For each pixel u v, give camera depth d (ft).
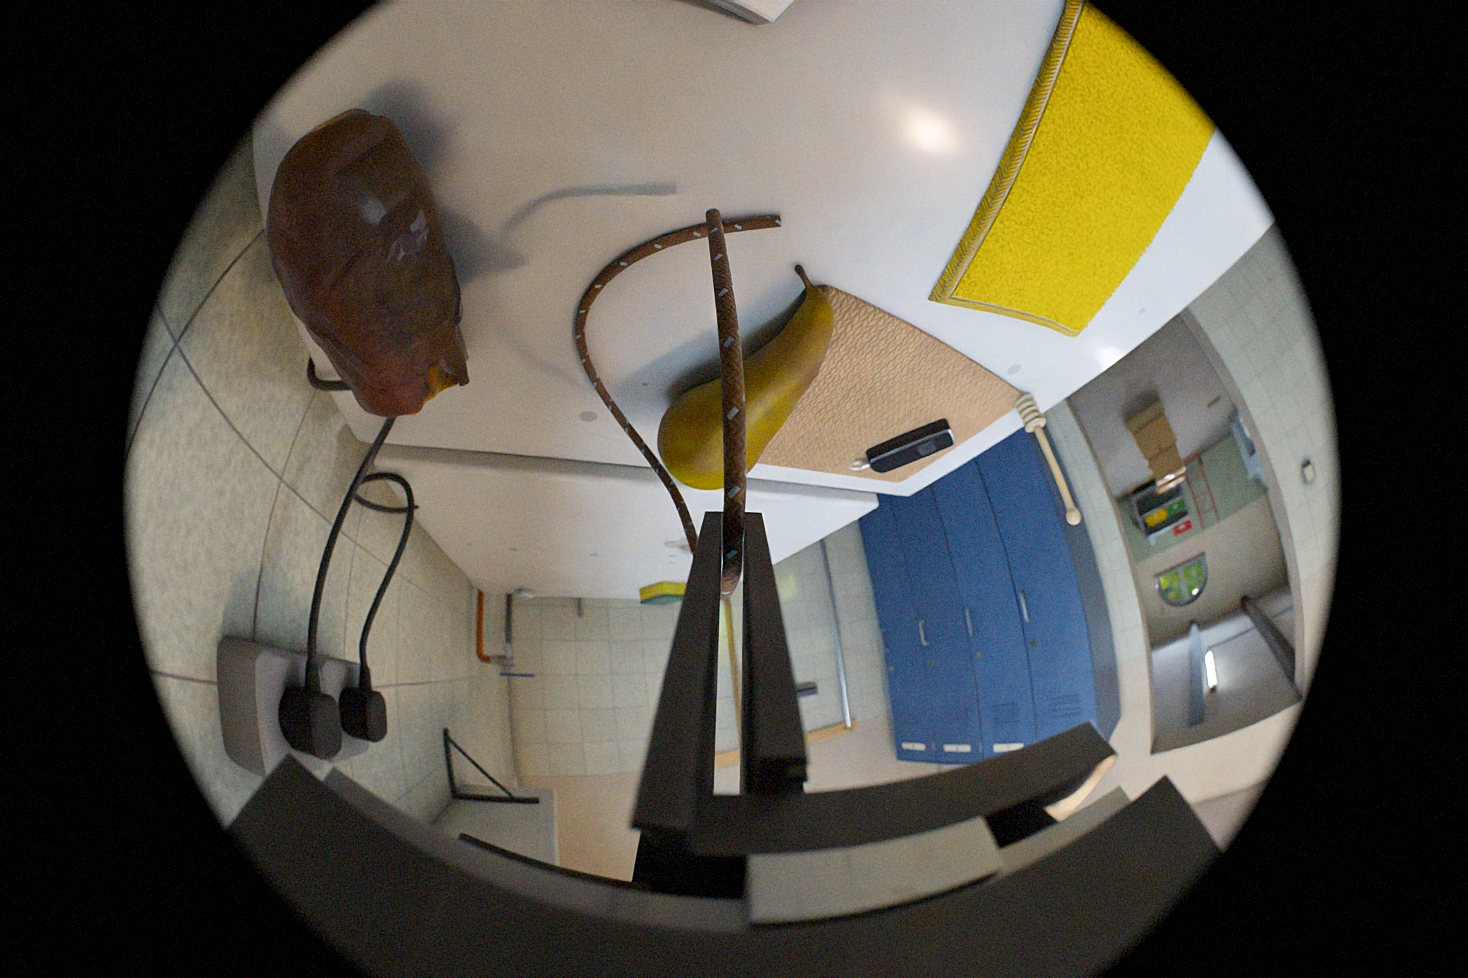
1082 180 0.269
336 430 0.717
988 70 0.179
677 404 0.666
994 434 1.031
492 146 0.258
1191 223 0.217
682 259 0.476
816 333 0.530
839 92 0.256
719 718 5.223
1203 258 0.267
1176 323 3.171
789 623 6.399
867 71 0.225
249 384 0.310
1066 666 3.438
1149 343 3.816
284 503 0.488
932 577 5.852
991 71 0.179
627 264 0.453
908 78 0.223
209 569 0.209
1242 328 1.481
